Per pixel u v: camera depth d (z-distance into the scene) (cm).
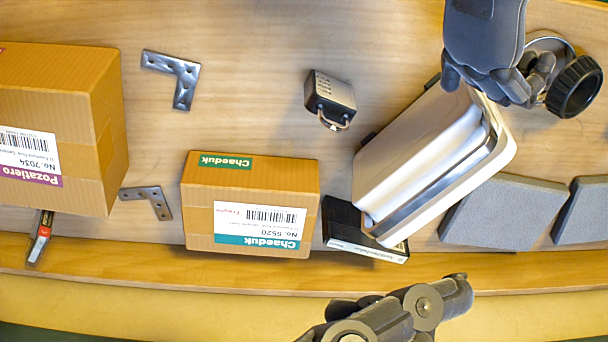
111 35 43.5
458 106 39.1
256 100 48.4
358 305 20.4
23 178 44.0
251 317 57.4
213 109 49.2
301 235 52.9
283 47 44.4
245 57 45.1
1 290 57.5
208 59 45.3
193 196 49.4
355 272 61.2
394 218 40.7
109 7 41.5
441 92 43.3
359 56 44.8
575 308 58.0
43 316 55.1
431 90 45.4
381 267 61.9
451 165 40.4
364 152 50.0
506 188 52.9
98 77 39.9
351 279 60.3
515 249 60.5
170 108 49.2
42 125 39.8
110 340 52.6
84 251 61.9
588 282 59.3
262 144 52.2
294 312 58.2
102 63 41.7
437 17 41.7
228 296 59.7
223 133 51.3
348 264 62.2
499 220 56.6
